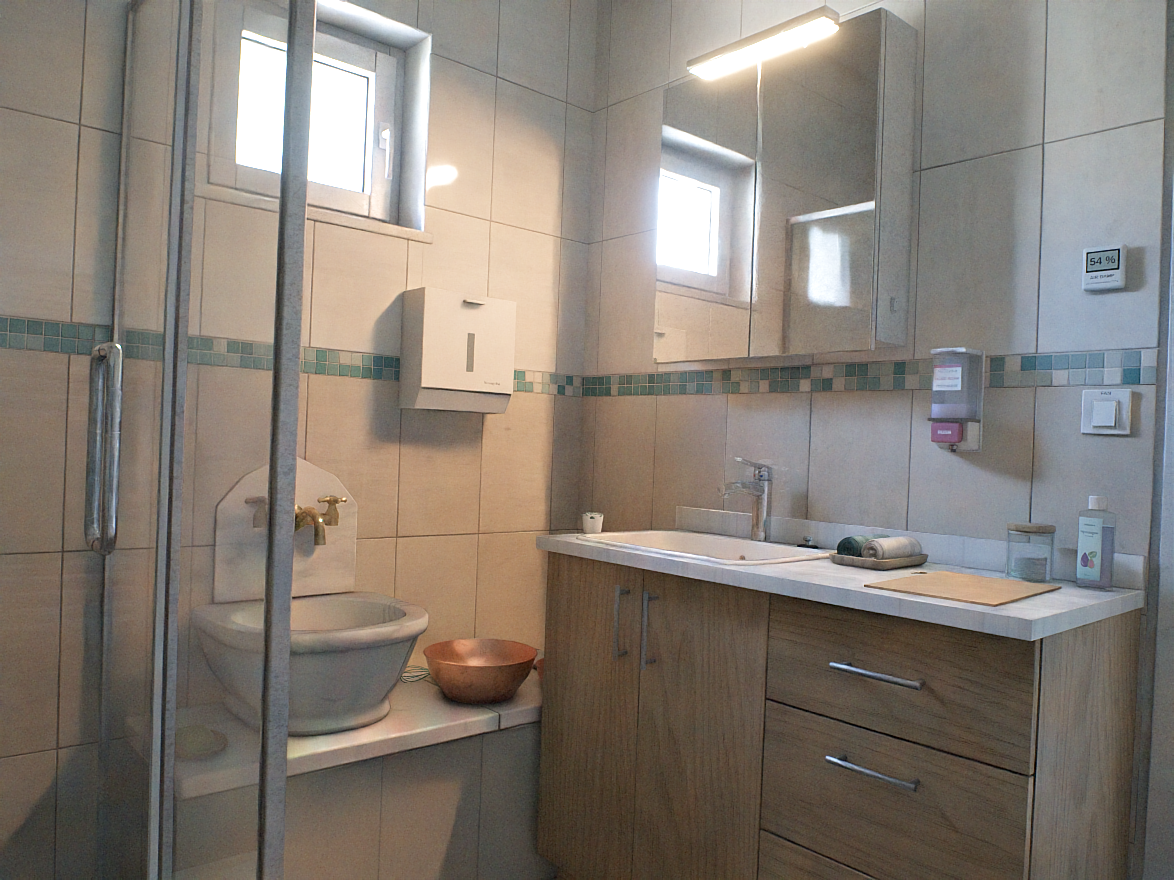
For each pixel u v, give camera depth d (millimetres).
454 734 1886
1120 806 1462
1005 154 1698
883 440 1884
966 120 1760
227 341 1950
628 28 2532
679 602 1711
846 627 1429
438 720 1895
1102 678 1379
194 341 1902
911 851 1331
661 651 1744
